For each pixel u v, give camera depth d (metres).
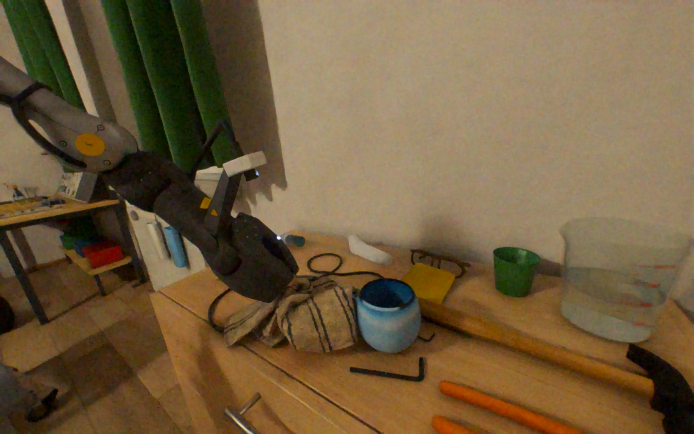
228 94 0.948
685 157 0.385
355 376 0.330
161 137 0.804
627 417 0.259
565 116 0.447
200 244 0.354
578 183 0.462
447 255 0.641
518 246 0.545
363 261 0.636
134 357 1.382
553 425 0.245
